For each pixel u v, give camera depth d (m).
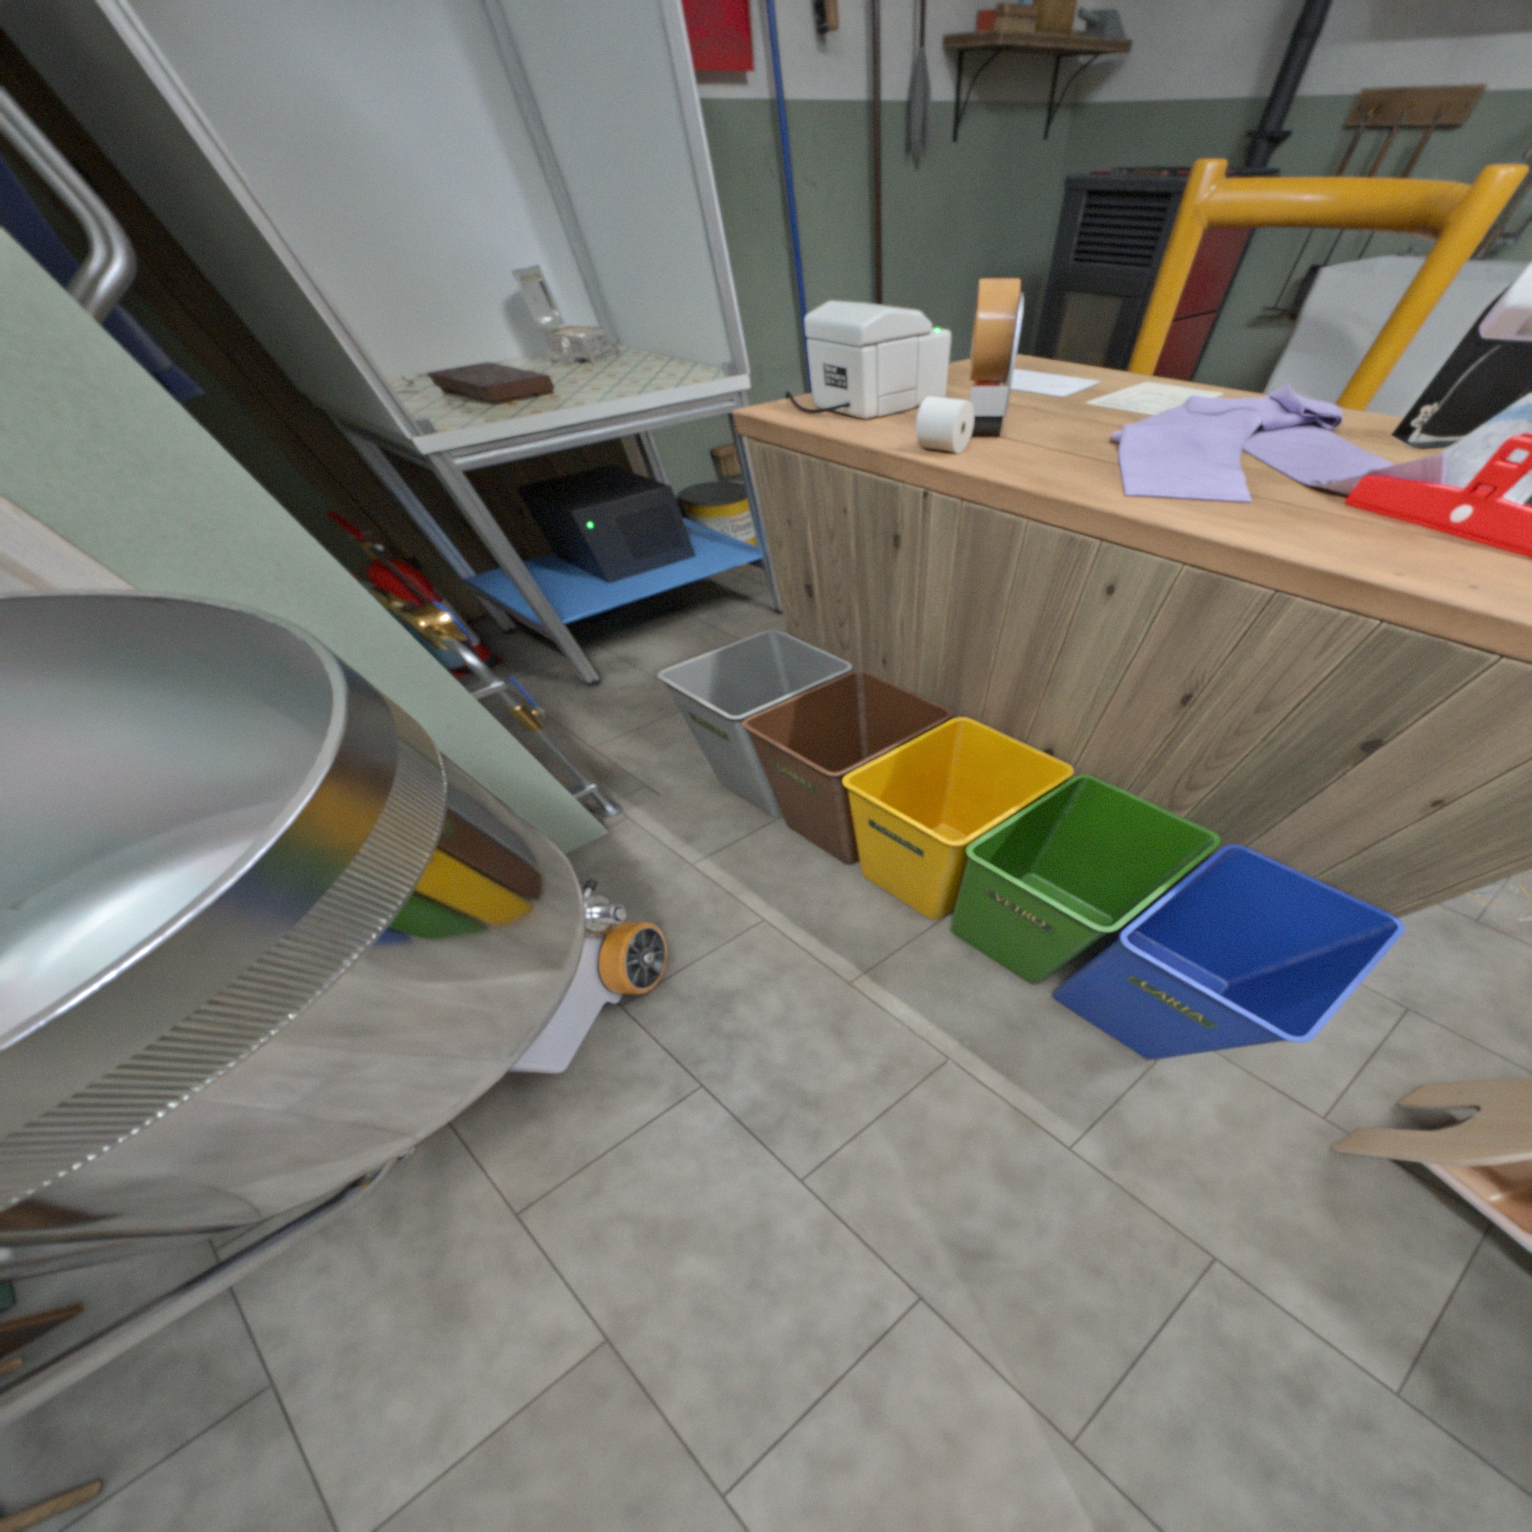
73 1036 0.283
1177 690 0.743
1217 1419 0.764
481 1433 0.760
